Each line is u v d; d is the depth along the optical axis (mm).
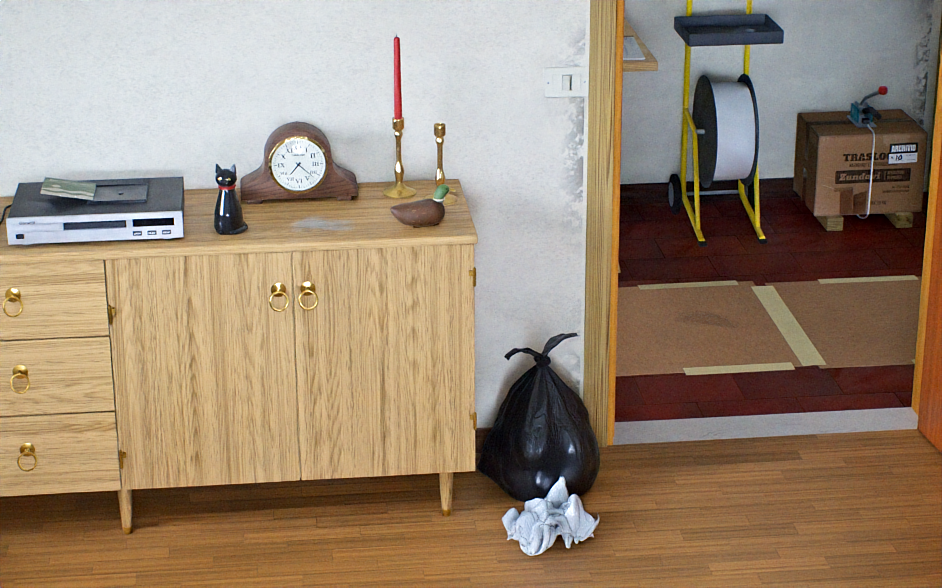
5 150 5164
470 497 5364
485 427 5595
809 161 7338
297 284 4911
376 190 5229
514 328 5496
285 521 5245
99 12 5061
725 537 5149
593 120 5291
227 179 4875
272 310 4928
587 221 5393
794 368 6142
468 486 5424
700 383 6045
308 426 5052
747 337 6367
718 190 7597
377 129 5249
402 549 5101
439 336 5001
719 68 7434
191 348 4942
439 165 5113
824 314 6542
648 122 7480
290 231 4940
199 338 4935
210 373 4971
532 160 5326
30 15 5045
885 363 6169
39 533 5192
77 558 5068
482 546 5113
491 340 5502
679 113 7481
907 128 7270
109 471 5038
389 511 5293
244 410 5017
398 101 5110
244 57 5142
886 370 6127
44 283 4841
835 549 5087
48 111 5139
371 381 5025
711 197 7604
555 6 5181
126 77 5129
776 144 7566
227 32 5114
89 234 4847
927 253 5672
